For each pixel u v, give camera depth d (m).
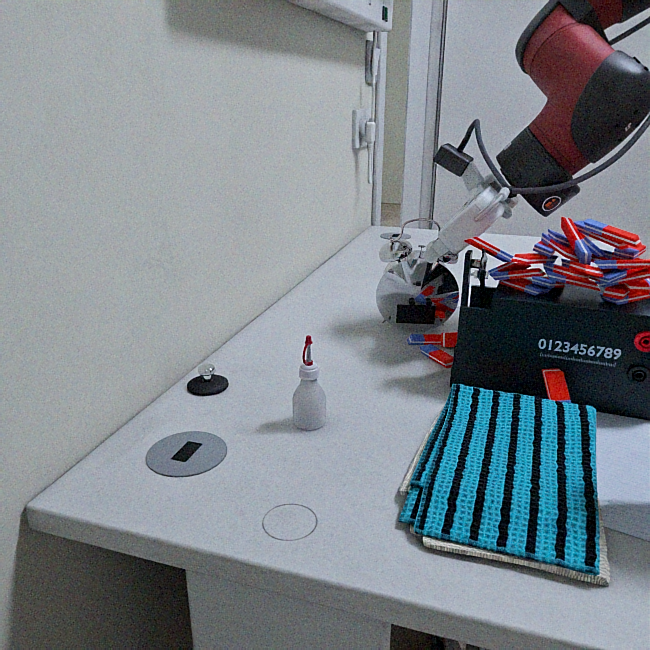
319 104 1.080
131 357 0.616
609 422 0.618
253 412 0.637
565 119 0.674
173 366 0.698
